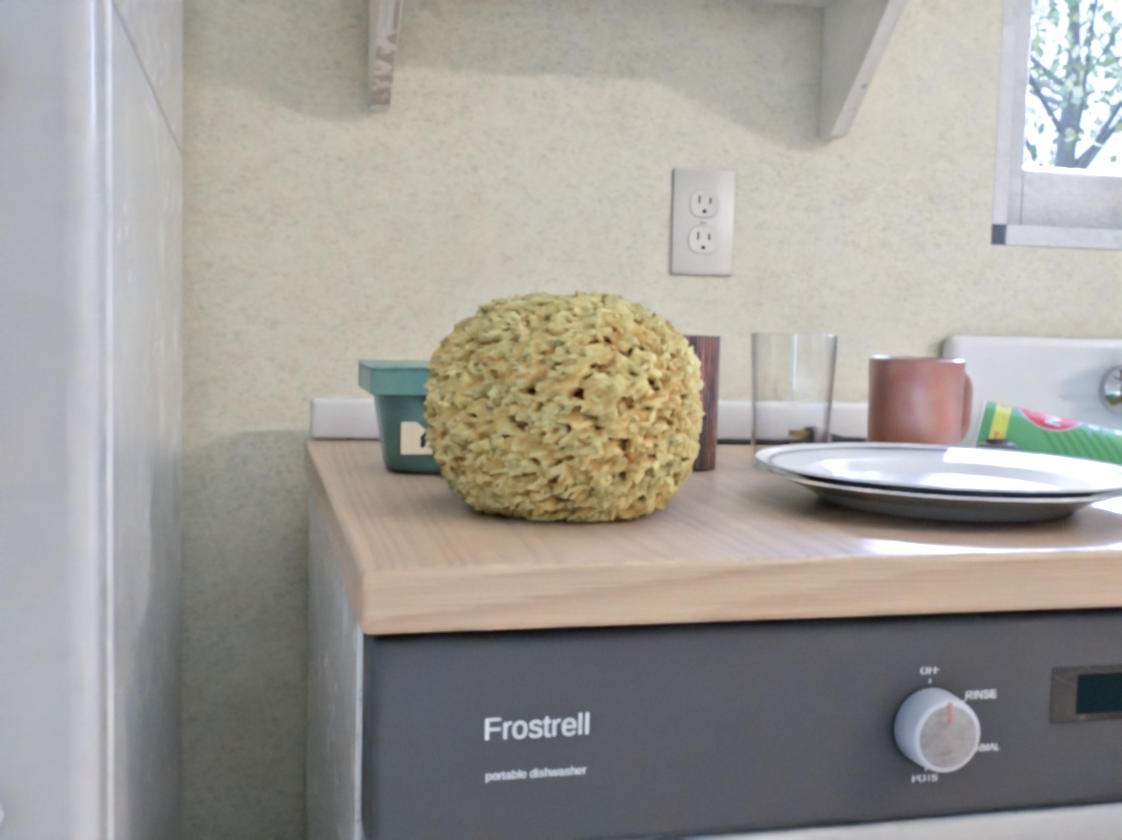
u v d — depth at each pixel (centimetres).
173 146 106.0
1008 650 74.2
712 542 72.7
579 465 75.2
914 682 72.8
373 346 131.2
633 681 68.5
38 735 52.8
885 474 97.1
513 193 133.4
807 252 142.3
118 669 62.2
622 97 135.4
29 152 50.8
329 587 94.2
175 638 113.1
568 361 75.2
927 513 82.0
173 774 111.0
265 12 125.7
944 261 146.6
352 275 130.0
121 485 63.2
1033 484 93.5
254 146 126.5
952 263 146.9
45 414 51.8
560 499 77.2
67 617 52.7
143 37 75.0
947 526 80.7
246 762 131.6
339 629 84.0
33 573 52.2
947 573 71.4
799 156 141.0
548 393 74.8
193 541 128.4
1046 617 74.7
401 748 65.6
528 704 67.1
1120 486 79.8
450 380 78.6
